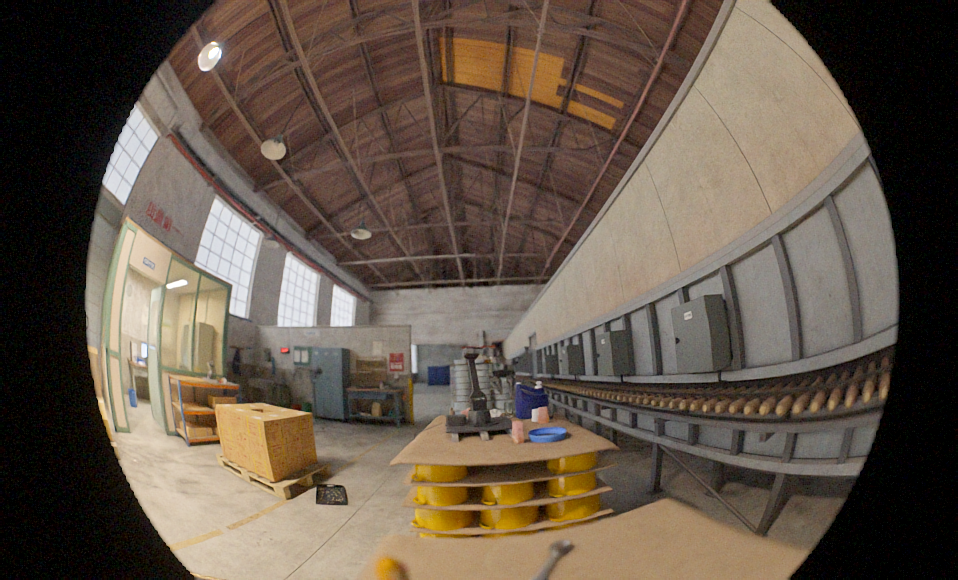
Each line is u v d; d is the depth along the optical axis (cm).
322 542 103.5
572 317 417.1
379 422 591.6
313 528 117.5
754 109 60.9
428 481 95.2
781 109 40.1
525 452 100.1
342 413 549.5
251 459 153.9
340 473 247.2
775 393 59.3
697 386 148.3
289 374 605.0
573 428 132.5
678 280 166.6
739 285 112.0
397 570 28.1
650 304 207.2
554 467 102.4
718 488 120.6
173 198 235.3
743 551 14.4
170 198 223.3
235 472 144.0
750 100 60.2
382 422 592.0
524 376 866.6
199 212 353.3
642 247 215.7
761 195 81.1
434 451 105.2
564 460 100.4
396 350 637.0
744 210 97.3
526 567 41.6
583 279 364.7
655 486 168.2
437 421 177.3
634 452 285.5
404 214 1185.2
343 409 553.8
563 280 455.5
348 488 210.6
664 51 238.7
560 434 112.7
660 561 29.7
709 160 116.0
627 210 233.8
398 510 182.2
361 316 1530.1
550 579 35.3
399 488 232.0
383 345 638.6
